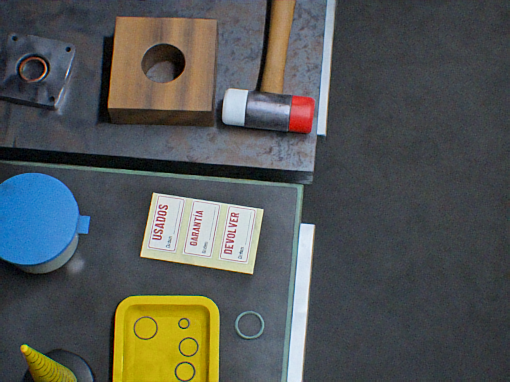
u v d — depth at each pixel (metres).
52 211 1.133
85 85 1.272
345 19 2.310
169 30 1.247
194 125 1.251
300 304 1.197
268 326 1.156
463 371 2.063
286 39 1.264
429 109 2.240
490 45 2.288
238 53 1.284
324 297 2.113
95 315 1.161
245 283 1.172
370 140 2.219
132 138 1.249
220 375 1.140
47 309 1.164
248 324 1.157
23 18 1.301
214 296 1.167
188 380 1.132
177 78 1.227
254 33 1.292
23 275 1.176
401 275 2.126
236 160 1.240
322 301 2.110
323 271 2.130
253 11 1.302
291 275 1.177
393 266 2.132
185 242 1.185
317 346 2.081
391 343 2.082
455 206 2.171
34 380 1.069
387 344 2.081
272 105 1.219
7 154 1.268
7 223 1.129
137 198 1.204
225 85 1.270
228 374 1.140
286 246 1.185
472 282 2.120
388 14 2.313
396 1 2.323
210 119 1.234
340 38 2.295
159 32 1.246
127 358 1.139
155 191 1.207
